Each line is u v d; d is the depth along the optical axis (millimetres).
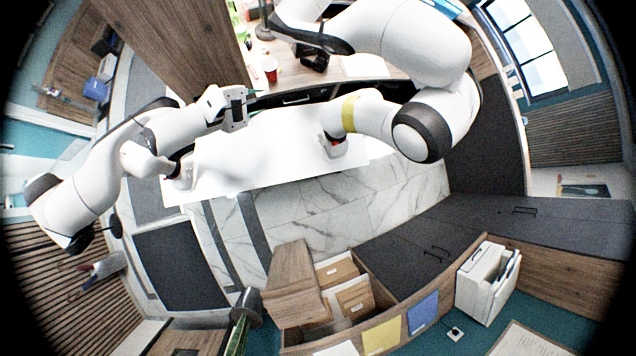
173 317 1017
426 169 1704
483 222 874
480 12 1429
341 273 1160
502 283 412
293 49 660
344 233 1472
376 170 1564
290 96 754
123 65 972
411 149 199
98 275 503
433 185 1719
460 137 176
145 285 982
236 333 713
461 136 176
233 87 338
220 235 1251
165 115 215
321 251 1423
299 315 646
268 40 672
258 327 942
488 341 314
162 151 221
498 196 1054
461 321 547
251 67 639
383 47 171
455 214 1211
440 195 1742
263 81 668
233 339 651
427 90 186
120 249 935
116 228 925
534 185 1228
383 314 582
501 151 981
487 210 976
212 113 287
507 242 587
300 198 1410
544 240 346
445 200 1602
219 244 1243
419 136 178
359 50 213
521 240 486
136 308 823
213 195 703
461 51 108
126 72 998
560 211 359
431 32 114
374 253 1187
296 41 280
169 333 767
